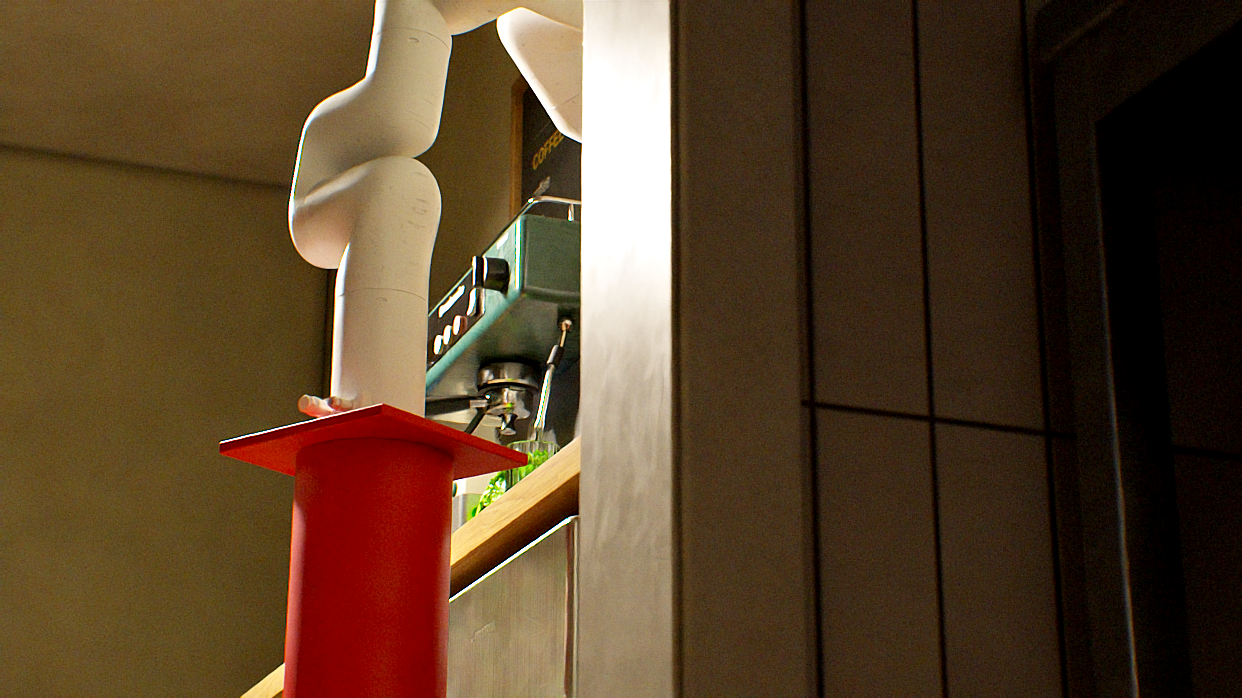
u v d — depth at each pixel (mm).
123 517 5986
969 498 1346
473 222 5125
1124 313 1334
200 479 6092
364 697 2168
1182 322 1444
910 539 1323
